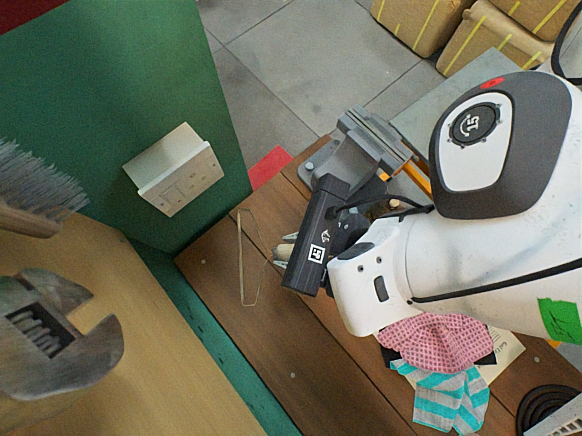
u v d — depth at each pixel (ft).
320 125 5.481
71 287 0.425
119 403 0.549
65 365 0.319
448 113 0.709
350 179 1.818
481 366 1.719
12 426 0.273
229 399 0.988
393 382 1.693
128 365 0.650
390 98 5.672
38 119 0.773
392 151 1.691
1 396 0.253
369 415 1.643
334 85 5.762
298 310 1.813
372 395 1.673
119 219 1.330
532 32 4.391
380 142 1.709
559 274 0.502
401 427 1.627
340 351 1.742
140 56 0.834
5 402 0.254
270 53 6.005
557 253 0.508
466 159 0.636
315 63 5.928
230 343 1.721
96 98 0.836
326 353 1.739
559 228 0.519
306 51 6.023
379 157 1.680
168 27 0.828
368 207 1.970
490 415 1.649
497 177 0.578
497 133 0.596
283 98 5.665
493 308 0.595
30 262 0.619
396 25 5.858
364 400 1.665
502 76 0.667
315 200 0.981
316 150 2.152
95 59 0.758
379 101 5.650
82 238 0.905
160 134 1.115
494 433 1.624
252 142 5.368
